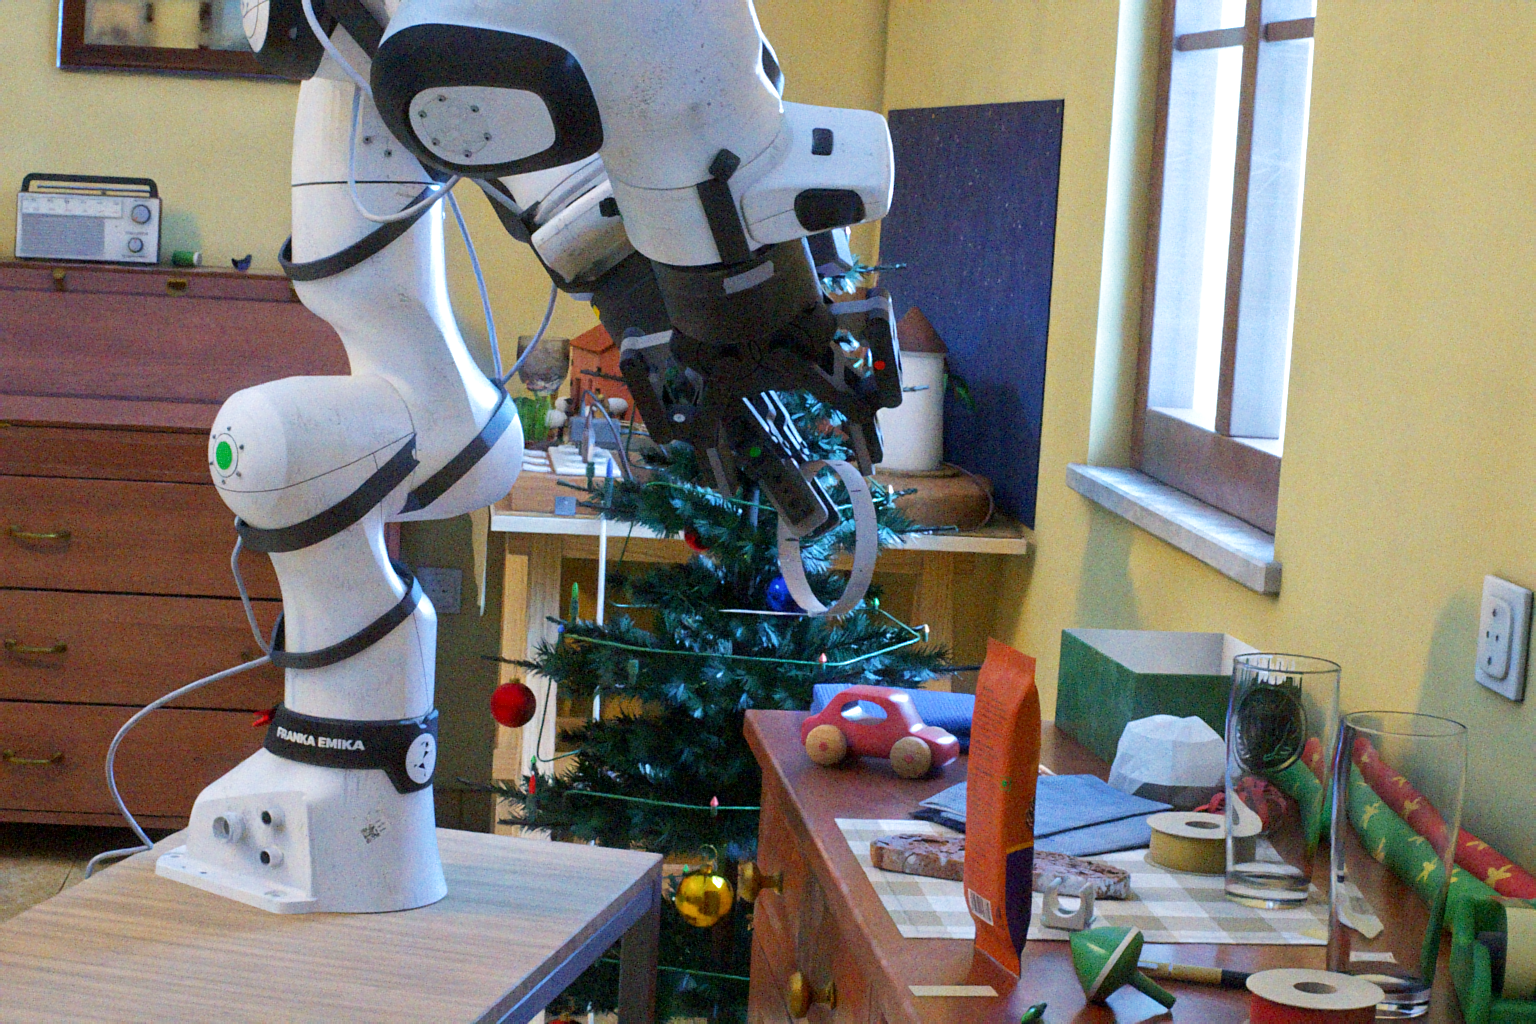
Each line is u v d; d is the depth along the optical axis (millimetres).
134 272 4828
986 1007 1652
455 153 1302
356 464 2016
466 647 5197
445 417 2074
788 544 1545
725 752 2964
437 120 1291
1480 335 2152
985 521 3696
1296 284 2626
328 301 2045
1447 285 2228
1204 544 2827
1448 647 2191
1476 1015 1634
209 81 5007
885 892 1900
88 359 4694
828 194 1316
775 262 1352
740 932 3211
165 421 4643
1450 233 2226
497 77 1264
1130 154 3385
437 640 5189
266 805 2085
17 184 4990
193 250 5043
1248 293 2994
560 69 1263
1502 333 2107
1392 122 2373
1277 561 2647
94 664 4688
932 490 3701
